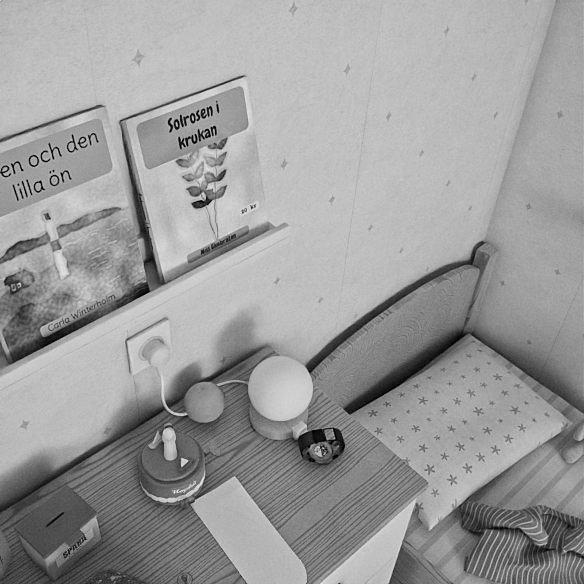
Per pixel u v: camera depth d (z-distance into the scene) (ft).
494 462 5.754
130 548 3.803
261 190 3.766
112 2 2.791
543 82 5.543
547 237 6.148
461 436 5.856
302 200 4.371
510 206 6.294
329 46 3.789
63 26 2.705
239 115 3.510
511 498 5.804
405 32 4.171
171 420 4.414
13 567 3.688
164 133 3.262
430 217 5.673
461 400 6.131
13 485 3.948
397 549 4.678
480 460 5.717
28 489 4.057
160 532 3.879
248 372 4.724
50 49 2.719
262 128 3.778
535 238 6.246
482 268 6.583
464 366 6.416
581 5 5.063
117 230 3.249
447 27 4.433
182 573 3.717
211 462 4.215
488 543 5.324
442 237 6.025
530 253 6.356
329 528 3.954
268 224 3.880
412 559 5.103
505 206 6.334
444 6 4.294
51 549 3.489
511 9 4.832
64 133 2.912
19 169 2.839
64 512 3.635
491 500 5.787
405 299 5.891
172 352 4.298
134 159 3.204
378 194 4.943
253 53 3.446
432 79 4.632
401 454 5.724
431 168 5.257
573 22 5.160
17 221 2.911
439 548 5.446
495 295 6.881
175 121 3.280
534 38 5.268
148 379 4.278
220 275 3.649
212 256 3.692
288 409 4.137
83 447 4.199
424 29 4.282
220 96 3.399
